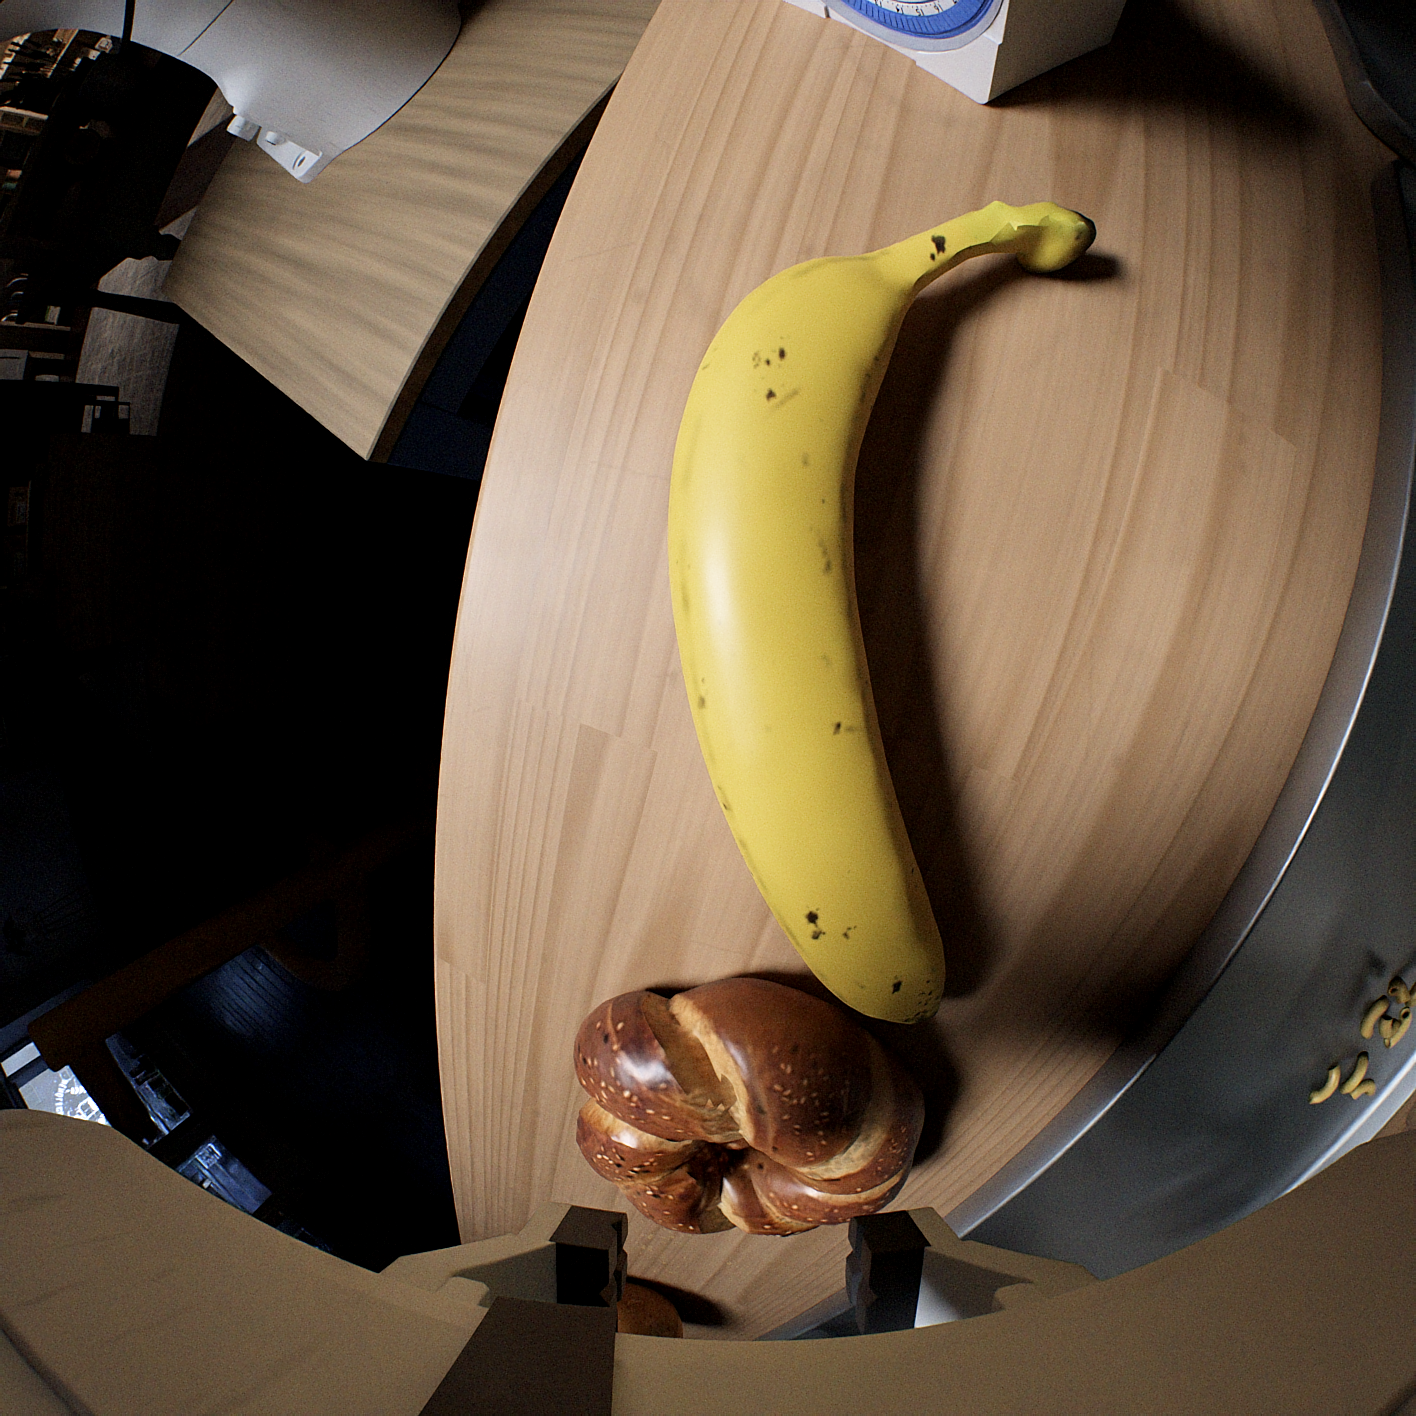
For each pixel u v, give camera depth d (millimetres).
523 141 175
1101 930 110
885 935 95
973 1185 139
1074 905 110
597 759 133
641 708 127
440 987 176
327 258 216
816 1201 118
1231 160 52
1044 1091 124
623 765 132
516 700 136
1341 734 71
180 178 1130
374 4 103
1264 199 52
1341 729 71
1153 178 63
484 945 162
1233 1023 100
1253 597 83
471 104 172
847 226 88
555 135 171
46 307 1445
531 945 156
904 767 114
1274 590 81
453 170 186
